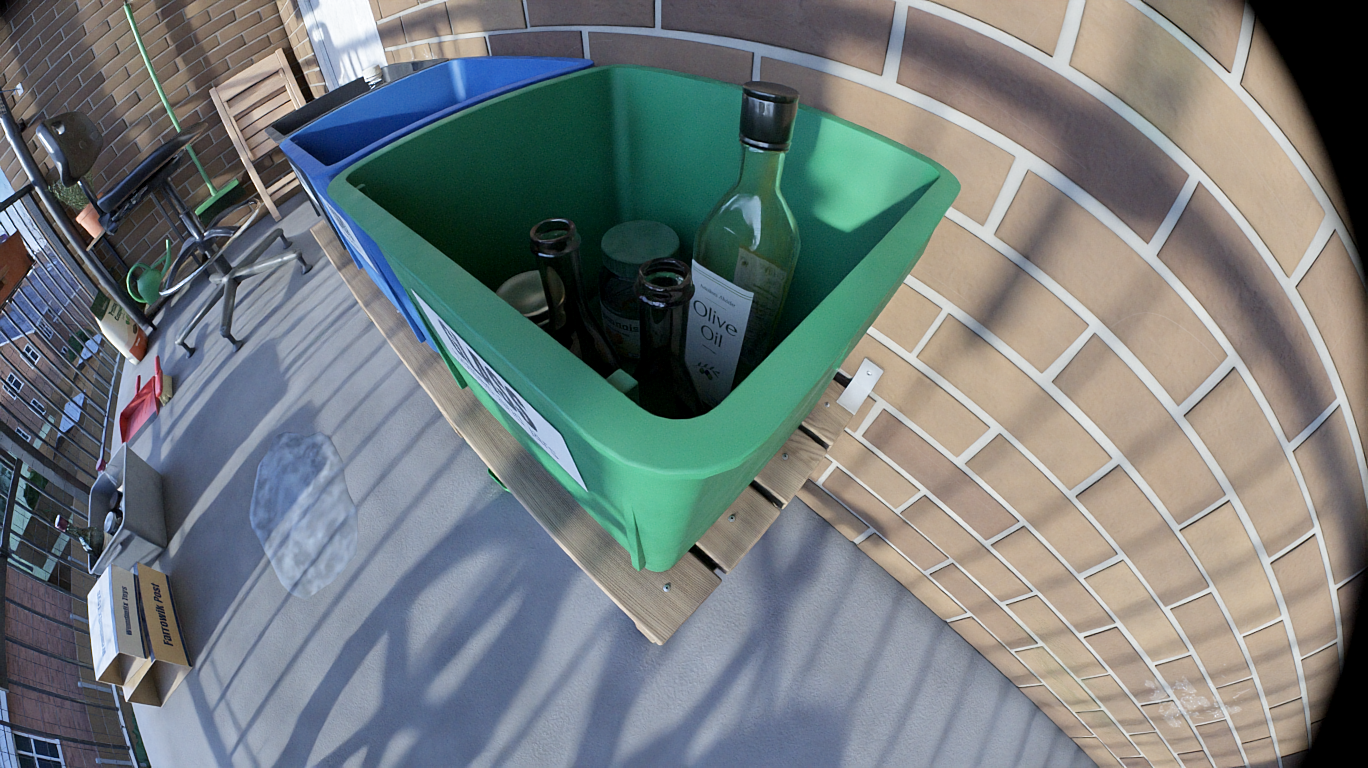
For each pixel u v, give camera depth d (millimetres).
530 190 349
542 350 121
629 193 423
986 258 235
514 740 507
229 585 620
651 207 416
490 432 422
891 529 531
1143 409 168
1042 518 306
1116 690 255
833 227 285
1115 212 127
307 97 1314
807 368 113
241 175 1312
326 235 694
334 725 500
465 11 411
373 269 431
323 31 781
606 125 354
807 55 232
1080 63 85
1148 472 178
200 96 877
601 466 182
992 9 106
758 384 111
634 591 336
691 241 409
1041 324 224
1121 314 158
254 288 1170
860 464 507
